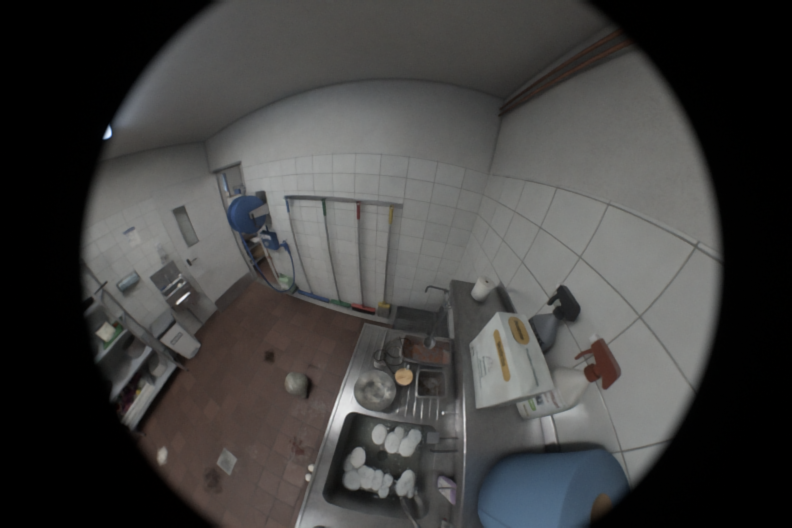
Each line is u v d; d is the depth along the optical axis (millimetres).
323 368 1396
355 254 1446
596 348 123
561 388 153
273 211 1292
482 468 133
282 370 1232
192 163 725
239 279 1843
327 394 1173
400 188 1042
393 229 1239
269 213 1305
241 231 1107
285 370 1244
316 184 1092
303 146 906
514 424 201
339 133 845
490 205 834
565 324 253
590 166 186
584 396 128
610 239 158
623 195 115
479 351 332
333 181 1066
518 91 406
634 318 87
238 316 1558
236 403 728
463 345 397
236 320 1496
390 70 505
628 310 102
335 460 383
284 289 1808
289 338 1577
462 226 1129
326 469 302
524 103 393
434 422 563
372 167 977
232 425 537
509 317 294
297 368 1309
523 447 149
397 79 594
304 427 836
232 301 1701
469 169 884
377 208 1158
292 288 1832
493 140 734
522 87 367
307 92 642
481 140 754
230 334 1300
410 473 393
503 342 252
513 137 543
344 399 618
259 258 2434
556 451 101
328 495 212
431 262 1364
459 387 312
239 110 561
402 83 610
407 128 793
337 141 881
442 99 645
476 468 135
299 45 216
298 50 243
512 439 172
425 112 714
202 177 881
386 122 783
